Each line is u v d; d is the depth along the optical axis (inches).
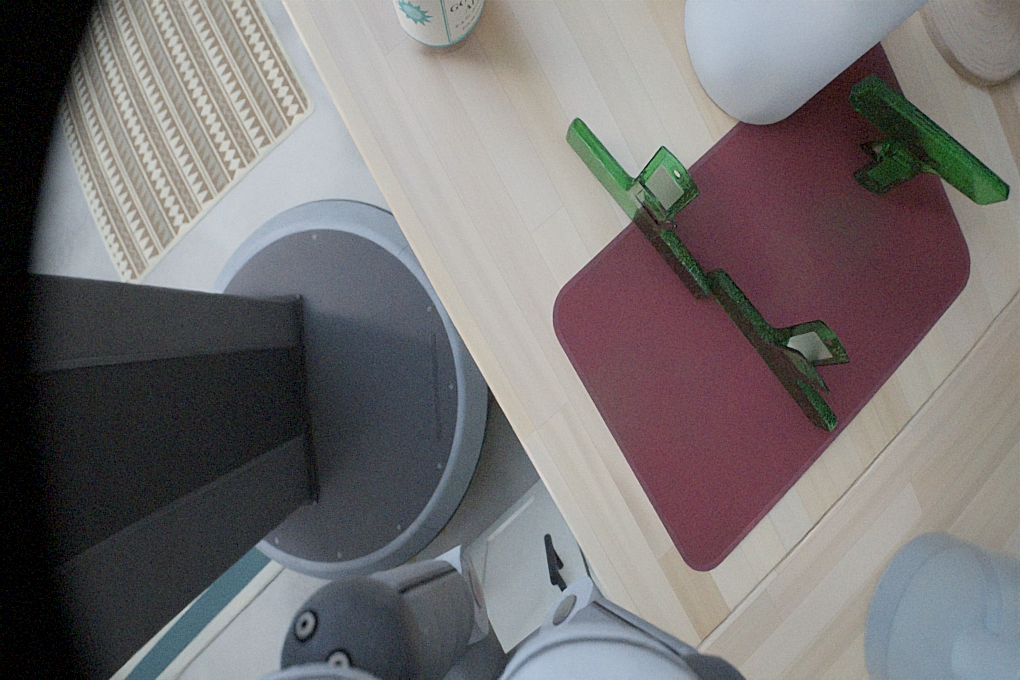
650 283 14.53
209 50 42.68
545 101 13.86
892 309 16.12
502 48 13.58
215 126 43.18
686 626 15.32
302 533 36.93
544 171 13.94
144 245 42.32
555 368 14.22
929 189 16.23
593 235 14.27
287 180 44.91
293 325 35.45
